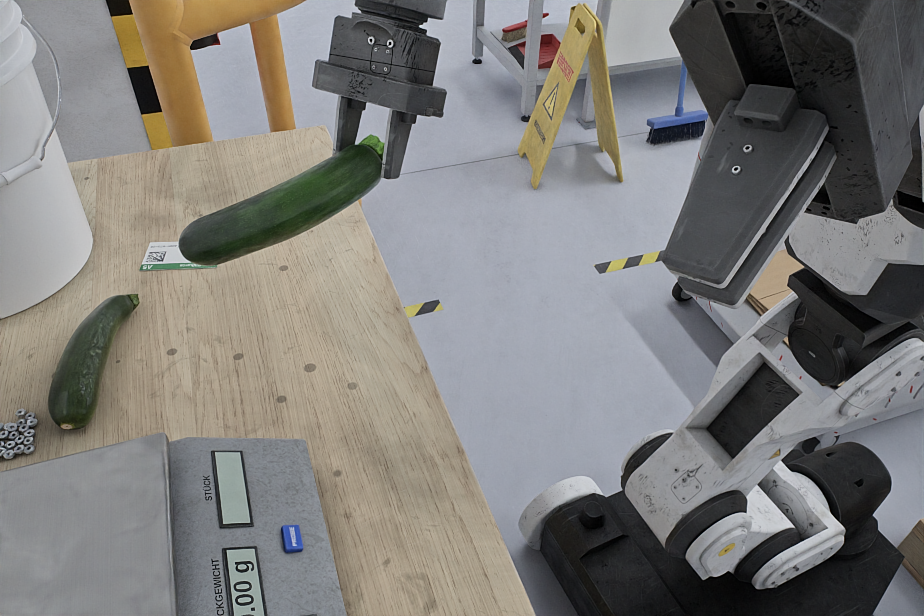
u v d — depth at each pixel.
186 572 0.549
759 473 1.053
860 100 0.204
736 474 1.014
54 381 0.745
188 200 1.066
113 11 1.867
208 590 0.541
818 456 1.424
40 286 0.882
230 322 0.875
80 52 1.908
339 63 0.607
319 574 0.591
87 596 0.509
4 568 0.523
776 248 0.231
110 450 0.601
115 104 2.024
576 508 1.474
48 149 0.848
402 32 0.580
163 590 0.513
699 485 1.030
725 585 1.402
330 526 0.674
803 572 1.425
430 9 0.579
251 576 0.562
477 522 0.680
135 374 0.810
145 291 0.914
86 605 0.504
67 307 0.890
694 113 2.981
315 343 0.852
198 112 1.383
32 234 0.846
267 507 0.620
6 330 0.858
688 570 1.424
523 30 3.337
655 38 2.967
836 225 0.777
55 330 0.860
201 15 1.296
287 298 0.910
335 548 0.658
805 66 0.203
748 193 0.218
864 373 0.927
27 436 0.737
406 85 0.586
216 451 0.642
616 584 1.376
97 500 0.566
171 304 0.897
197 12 1.290
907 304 0.797
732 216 0.218
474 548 0.660
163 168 1.130
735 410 1.066
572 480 1.541
